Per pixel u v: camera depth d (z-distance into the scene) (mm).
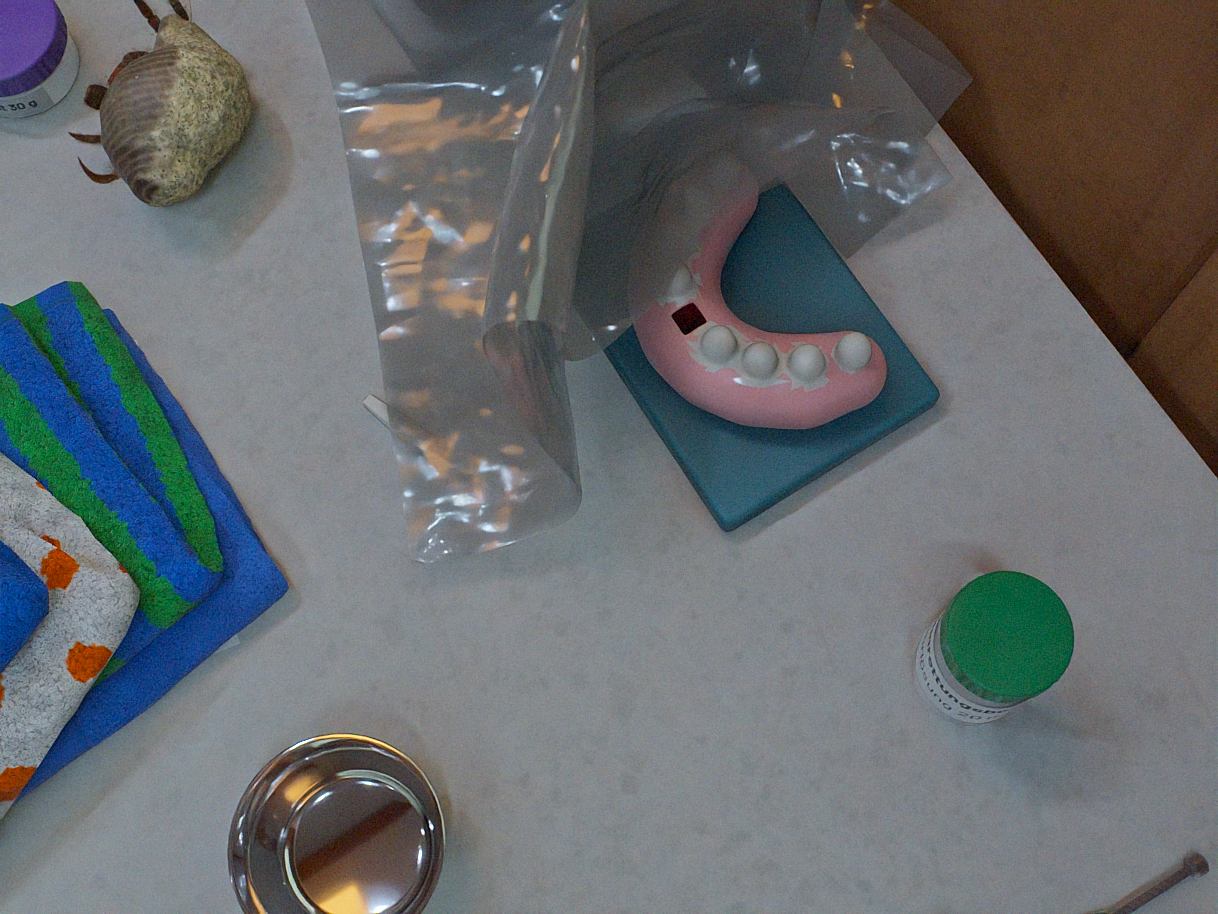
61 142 567
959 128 606
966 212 553
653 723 493
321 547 514
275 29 583
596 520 516
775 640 502
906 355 522
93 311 527
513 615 506
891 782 486
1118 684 496
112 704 486
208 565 489
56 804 487
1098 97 506
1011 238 550
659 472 522
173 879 479
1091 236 558
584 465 523
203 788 488
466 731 493
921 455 523
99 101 547
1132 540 512
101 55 580
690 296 501
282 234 554
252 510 519
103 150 566
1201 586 506
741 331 499
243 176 562
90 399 515
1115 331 580
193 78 517
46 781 489
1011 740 490
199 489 506
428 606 507
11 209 558
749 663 500
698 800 485
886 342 524
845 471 521
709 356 492
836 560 511
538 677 499
